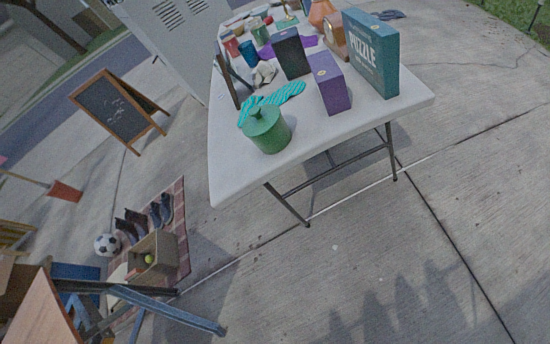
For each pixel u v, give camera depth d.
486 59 1.886
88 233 1.128
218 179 0.489
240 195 0.500
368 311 1.039
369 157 1.383
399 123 1.496
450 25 2.202
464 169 1.353
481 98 1.625
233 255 1.129
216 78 0.693
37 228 1.108
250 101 0.569
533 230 1.199
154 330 0.891
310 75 0.643
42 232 1.097
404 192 1.289
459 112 1.550
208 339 0.920
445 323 1.015
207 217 1.221
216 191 0.475
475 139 1.450
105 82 0.908
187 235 1.166
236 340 0.938
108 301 0.840
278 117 0.446
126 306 0.582
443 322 1.017
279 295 1.054
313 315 1.023
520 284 1.081
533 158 1.402
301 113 0.569
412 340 0.984
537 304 1.033
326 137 0.532
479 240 1.180
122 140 1.263
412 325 1.013
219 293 1.034
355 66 0.631
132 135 1.314
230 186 0.480
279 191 1.293
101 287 0.540
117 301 0.853
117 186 1.347
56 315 0.271
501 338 0.974
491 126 1.504
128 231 1.054
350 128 0.546
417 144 1.424
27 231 1.032
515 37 2.172
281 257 1.135
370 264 1.132
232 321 0.978
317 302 1.050
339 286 1.085
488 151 1.412
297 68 0.607
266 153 0.505
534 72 1.854
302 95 0.601
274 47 0.504
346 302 1.054
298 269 1.113
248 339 0.947
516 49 2.037
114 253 1.008
